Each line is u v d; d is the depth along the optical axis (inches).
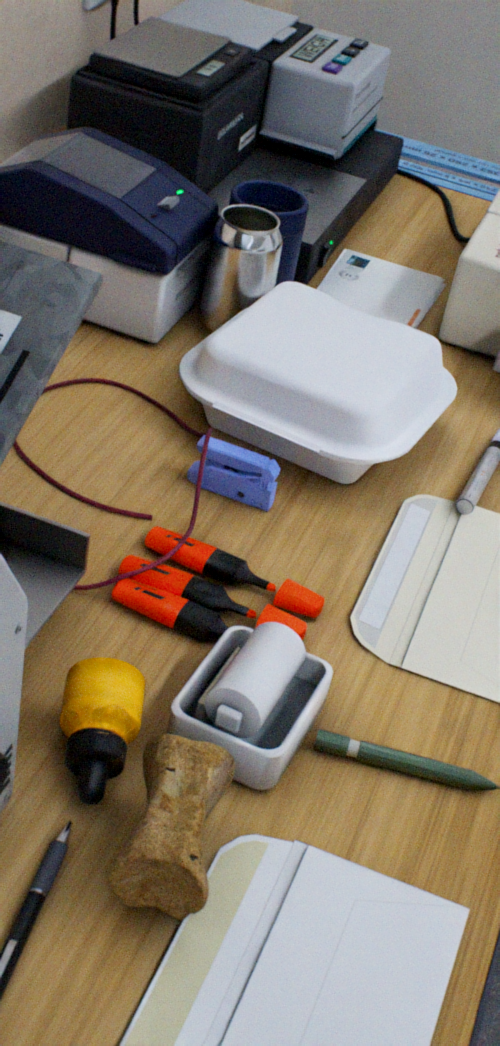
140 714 33.85
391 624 40.01
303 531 42.99
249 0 81.42
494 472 47.40
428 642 39.52
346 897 31.88
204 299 51.35
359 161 62.46
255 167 59.98
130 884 29.96
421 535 43.66
